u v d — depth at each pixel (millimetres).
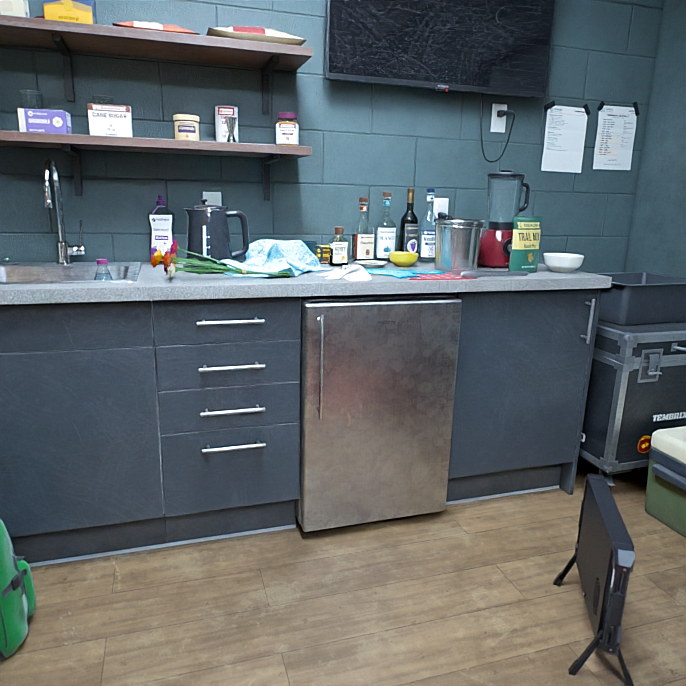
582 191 2662
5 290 1492
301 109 2195
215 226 1868
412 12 2142
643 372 2142
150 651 1479
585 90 2537
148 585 1728
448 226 2043
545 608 1674
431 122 2363
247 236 1960
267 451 1875
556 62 2463
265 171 2189
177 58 1996
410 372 1916
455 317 1916
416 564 1861
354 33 2099
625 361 2103
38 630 1540
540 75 2360
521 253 2079
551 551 1949
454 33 2210
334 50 2093
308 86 2182
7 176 1961
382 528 2059
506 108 2440
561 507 2233
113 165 2050
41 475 1676
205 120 2104
